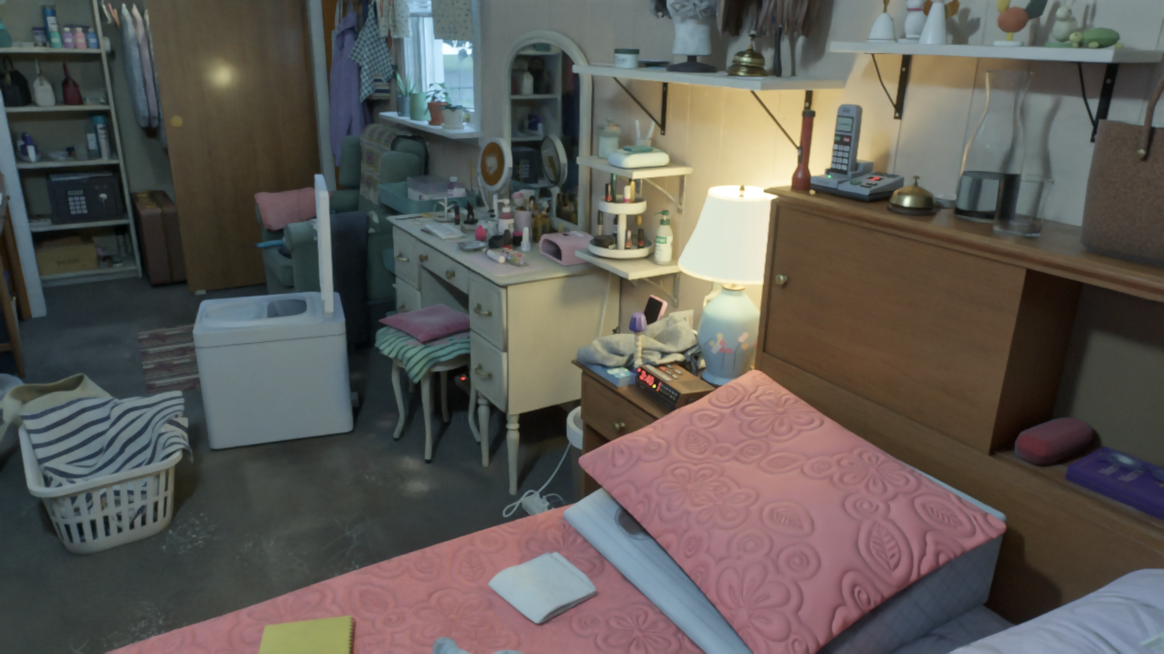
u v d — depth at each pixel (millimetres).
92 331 4040
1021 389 1408
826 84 1766
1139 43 1299
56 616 2107
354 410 3271
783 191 1677
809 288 1675
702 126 2215
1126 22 1310
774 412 1505
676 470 1427
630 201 2432
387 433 3092
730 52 2079
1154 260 1162
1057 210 1449
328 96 4663
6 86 4350
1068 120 1409
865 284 1553
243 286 4782
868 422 1592
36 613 2116
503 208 2826
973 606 1341
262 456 2908
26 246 4105
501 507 2630
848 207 1540
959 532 1205
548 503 2548
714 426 1514
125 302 4466
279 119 4586
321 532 2480
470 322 2686
